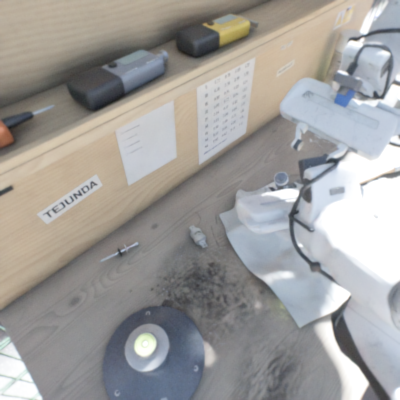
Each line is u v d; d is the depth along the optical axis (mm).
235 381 515
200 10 528
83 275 642
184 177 806
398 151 898
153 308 583
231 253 676
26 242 541
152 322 558
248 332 567
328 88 503
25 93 398
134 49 477
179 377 501
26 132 353
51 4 364
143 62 411
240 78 732
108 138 542
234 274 643
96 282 632
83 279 636
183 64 461
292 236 385
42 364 533
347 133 488
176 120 649
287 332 566
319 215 355
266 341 556
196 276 640
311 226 359
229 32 489
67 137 338
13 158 308
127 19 441
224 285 627
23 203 491
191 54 472
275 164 862
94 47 429
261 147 911
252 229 410
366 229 297
